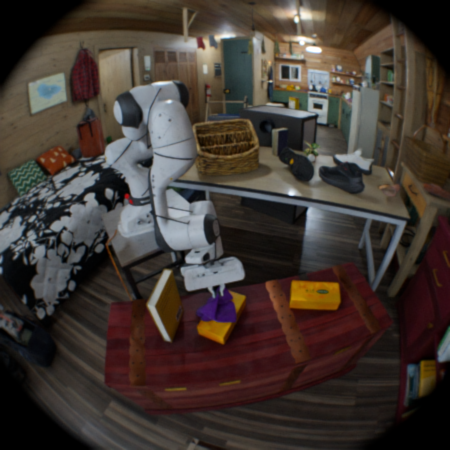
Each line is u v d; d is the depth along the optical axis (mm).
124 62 3135
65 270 1360
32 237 1150
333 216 2281
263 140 1967
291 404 927
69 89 2143
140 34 2878
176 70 4206
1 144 1469
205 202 748
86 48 2080
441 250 864
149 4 1668
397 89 1509
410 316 1041
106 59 3199
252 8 2017
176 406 820
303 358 688
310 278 988
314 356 690
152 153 887
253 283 1652
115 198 1772
